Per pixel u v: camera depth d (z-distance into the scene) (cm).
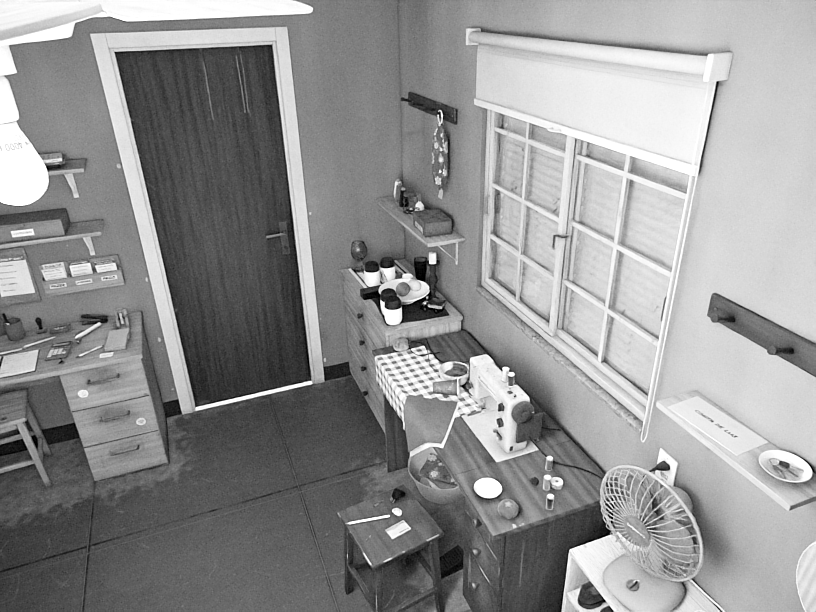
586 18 191.3
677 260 174.4
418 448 244.2
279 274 371.5
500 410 226.0
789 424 150.4
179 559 286.2
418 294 339.1
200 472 337.2
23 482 334.1
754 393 158.3
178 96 311.6
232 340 378.5
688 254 170.1
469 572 236.8
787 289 144.0
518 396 223.0
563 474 221.5
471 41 251.4
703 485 181.8
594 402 226.1
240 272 362.1
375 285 351.8
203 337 370.8
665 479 196.2
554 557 216.2
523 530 203.4
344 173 357.3
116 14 66.8
